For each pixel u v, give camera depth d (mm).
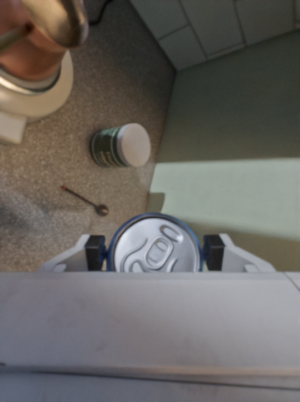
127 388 53
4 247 316
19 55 221
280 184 399
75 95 389
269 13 439
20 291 80
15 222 325
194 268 125
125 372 56
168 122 619
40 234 357
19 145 322
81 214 418
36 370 56
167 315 69
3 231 313
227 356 57
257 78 486
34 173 342
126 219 521
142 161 404
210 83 564
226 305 72
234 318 68
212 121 528
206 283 82
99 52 424
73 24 232
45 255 366
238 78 516
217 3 442
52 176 366
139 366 55
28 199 338
